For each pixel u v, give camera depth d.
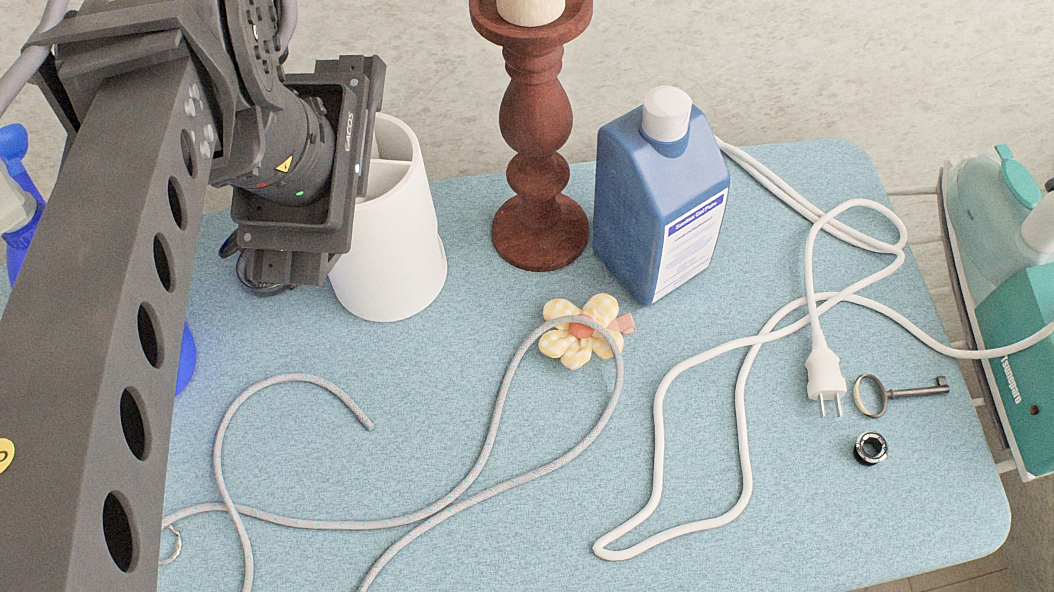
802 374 0.575
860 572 0.496
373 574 0.503
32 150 0.644
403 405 0.573
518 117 0.516
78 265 0.175
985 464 0.530
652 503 0.523
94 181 0.202
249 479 0.544
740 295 0.613
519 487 0.538
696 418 0.561
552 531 0.521
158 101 0.233
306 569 0.510
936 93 0.739
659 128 0.494
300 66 0.623
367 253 0.536
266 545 0.519
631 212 0.540
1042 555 1.179
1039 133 0.808
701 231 0.558
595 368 0.584
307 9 0.578
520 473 0.543
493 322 0.607
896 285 0.613
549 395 0.574
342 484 0.542
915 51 0.688
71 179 0.205
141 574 0.142
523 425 0.562
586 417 0.564
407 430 0.562
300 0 0.570
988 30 0.671
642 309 0.609
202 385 0.584
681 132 0.499
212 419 0.569
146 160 0.207
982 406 1.357
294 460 0.552
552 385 0.578
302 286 0.629
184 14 0.252
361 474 0.545
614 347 0.566
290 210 0.462
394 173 0.526
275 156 0.384
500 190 0.673
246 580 0.500
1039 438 0.501
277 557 0.514
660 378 0.578
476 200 0.668
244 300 0.623
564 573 0.506
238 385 0.584
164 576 0.506
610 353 0.571
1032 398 0.511
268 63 0.310
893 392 0.556
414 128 0.702
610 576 0.504
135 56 0.240
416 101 0.675
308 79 0.469
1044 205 0.521
